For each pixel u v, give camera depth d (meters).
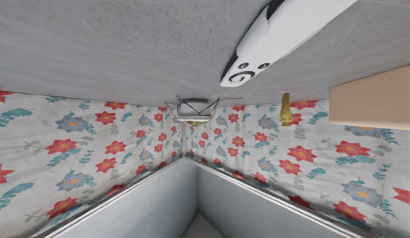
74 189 0.325
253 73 0.095
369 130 0.267
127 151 0.452
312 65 0.105
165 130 0.649
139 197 0.609
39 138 0.268
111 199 0.377
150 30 0.063
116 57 0.092
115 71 0.121
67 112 0.315
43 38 0.070
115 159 0.420
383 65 0.104
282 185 0.404
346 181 0.299
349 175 0.295
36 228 0.265
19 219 0.245
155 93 0.239
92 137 0.355
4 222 0.231
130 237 0.567
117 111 0.425
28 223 0.255
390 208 0.257
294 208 0.351
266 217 0.739
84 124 0.342
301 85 0.172
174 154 0.741
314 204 0.339
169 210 0.827
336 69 0.113
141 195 0.620
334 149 0.314
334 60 0.095
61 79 0.149
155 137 0.582
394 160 0.253
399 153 0.249
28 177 0.254
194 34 0.066
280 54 0.067
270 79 0.145
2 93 0.228
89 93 0.243
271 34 0.051
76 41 0.072
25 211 0.251
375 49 0.079
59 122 0.301
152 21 0.057
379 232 0.264
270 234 0.722
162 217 0.765
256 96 0.269
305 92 0.222
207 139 0.662
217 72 0.123
